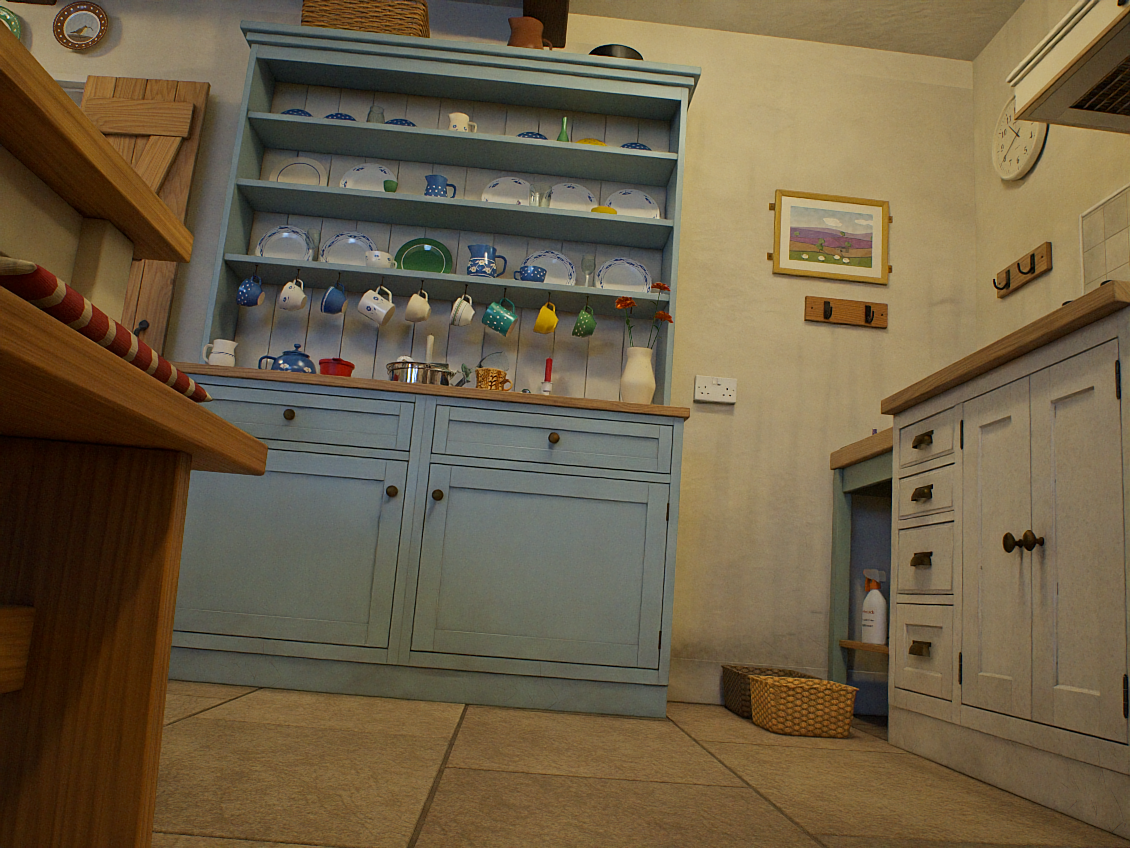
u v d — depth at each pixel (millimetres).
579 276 3147
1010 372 1869
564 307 3074
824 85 3360
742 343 3161
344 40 2976
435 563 2510
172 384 736
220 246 2846
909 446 2340
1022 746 1703
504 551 2535
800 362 3162
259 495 2519
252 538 2497
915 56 3408
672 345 2882
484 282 2895
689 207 3240
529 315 3111
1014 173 2965
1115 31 1839
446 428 2578
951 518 2074
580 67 3012
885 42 3355
